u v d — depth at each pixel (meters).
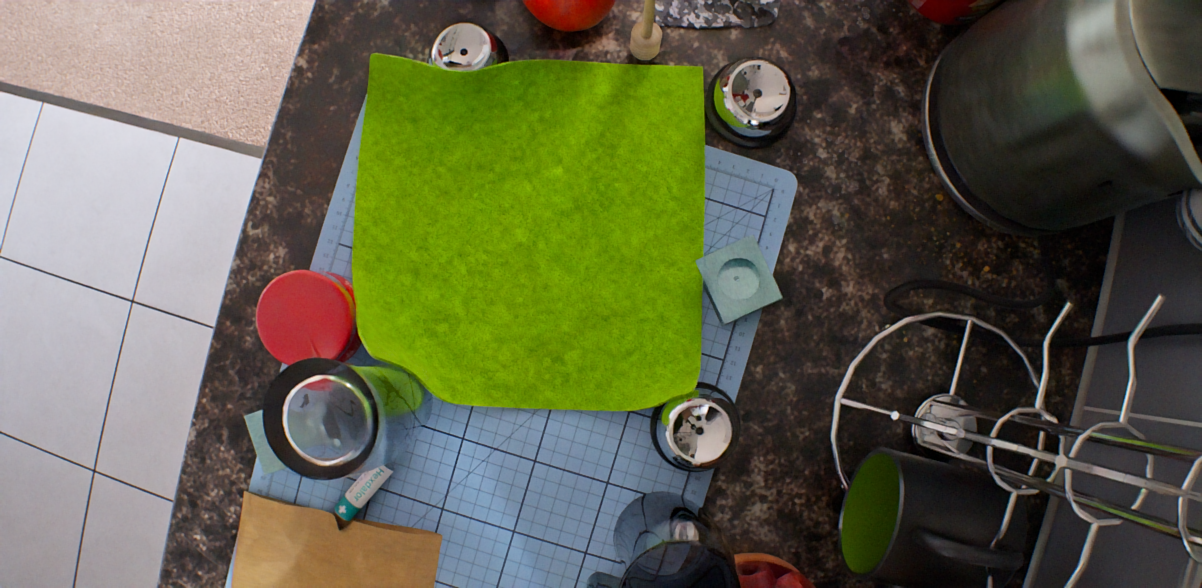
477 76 0.541
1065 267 0.571
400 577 0.550
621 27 0.576
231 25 1.497
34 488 1.465
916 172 0.573
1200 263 0.464
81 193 1.485
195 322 1.479
